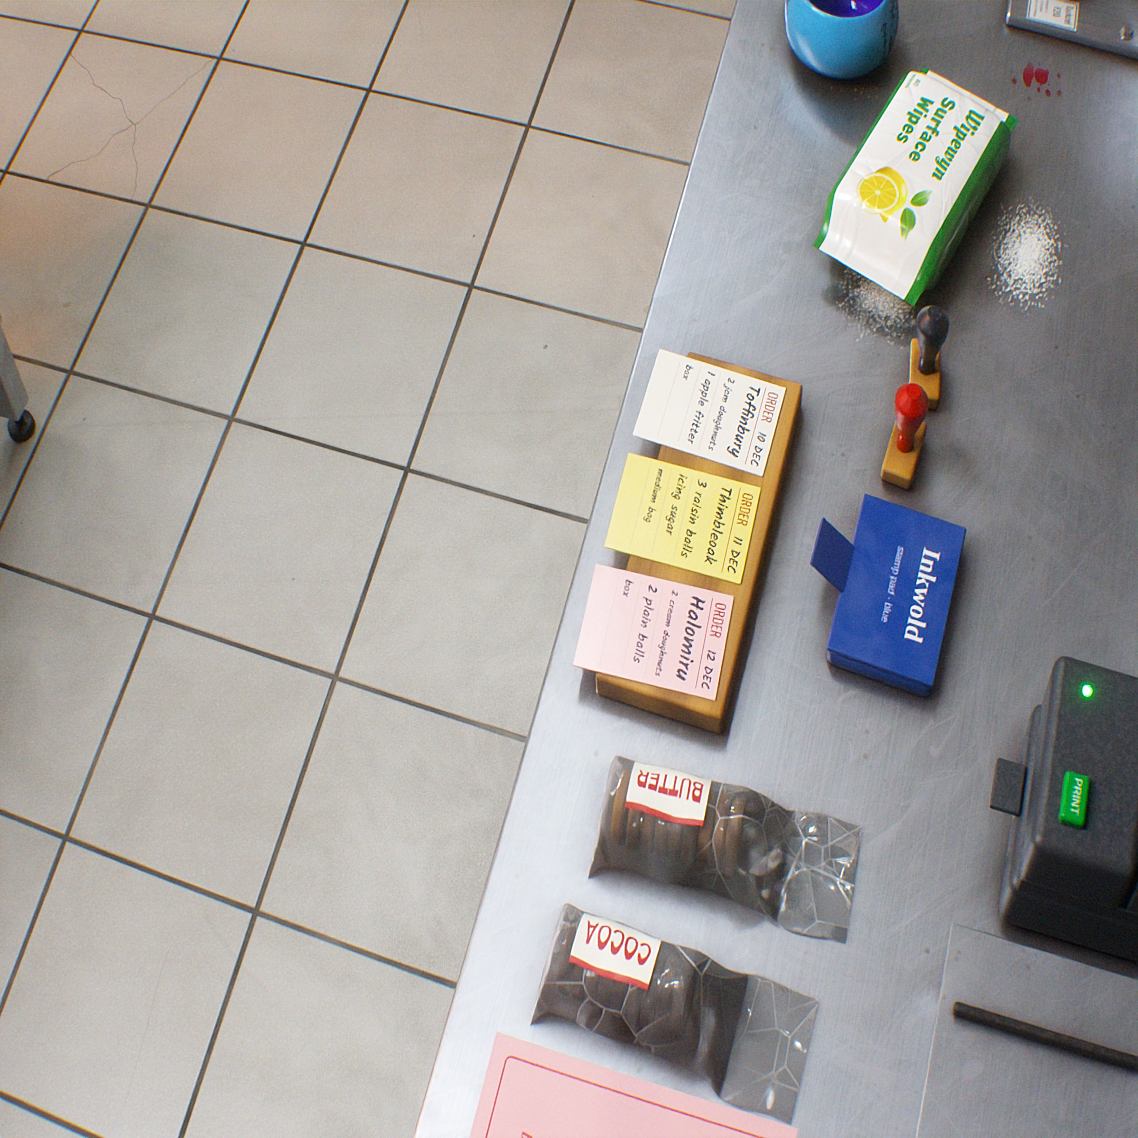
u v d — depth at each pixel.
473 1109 1.102
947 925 1.144
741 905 1.160
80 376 2.588
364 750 2.260
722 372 1.343
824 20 1.472
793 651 1.250
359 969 2.116
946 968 1.069
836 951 1.140
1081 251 1.416
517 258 2.646
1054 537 1.284
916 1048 1.105
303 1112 2.032
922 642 1.226
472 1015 1.133
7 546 2.444
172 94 2.866
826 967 1.135
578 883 1.174
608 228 2.665
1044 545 1.281
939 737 1.211
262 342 2.598
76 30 2.966
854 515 1.302
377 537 2.417
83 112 2.861
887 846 1.174
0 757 2.281
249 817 2.222
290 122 2.815
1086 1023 1.045
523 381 2.533
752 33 1.556
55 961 2.137
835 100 1.510
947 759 1.202
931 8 1.563
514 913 1.166
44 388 2.579
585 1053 1.116
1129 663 1.229
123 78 2.894
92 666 2.341
